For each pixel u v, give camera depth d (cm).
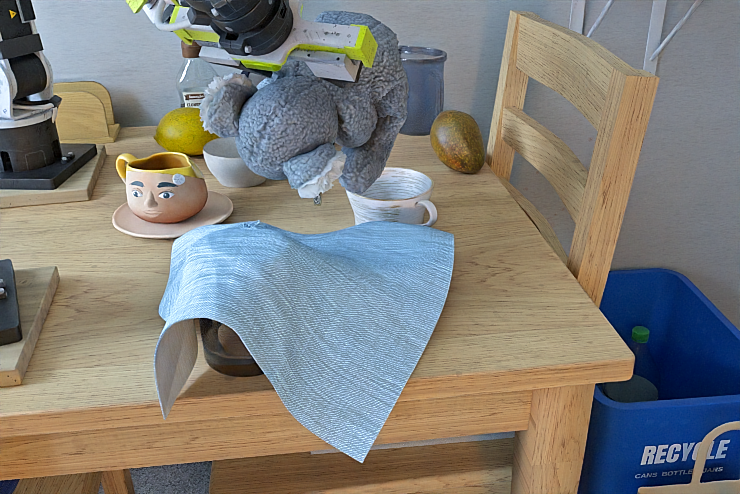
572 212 84.1
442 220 87.7
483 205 91.6
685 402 110.4
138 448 64.4
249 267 55.7
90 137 115.0
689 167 142.6
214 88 66.0
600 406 113.2
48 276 72.6
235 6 52.2
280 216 89.4
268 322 54.5
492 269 76.5
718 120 138.8
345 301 61.5
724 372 129.7
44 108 95.7
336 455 93.5
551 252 79.9
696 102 136.6
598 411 114.2
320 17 72.2
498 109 109.5
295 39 60.0
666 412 111.9
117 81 121.5
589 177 77.0
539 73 98.4
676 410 111.9
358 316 61.6
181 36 65.5
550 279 74.5
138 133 120.1
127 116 124.3
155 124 125.5
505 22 125.4
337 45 58.8
